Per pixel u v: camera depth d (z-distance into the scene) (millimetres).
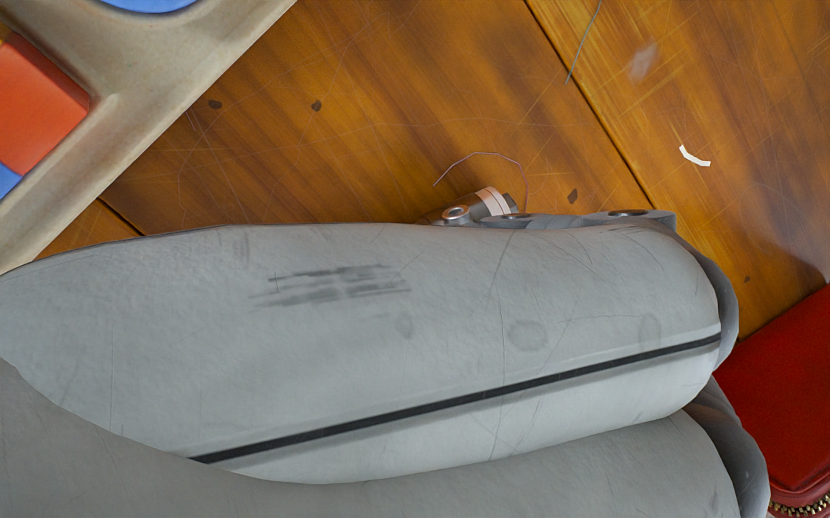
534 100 296
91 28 215
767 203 368
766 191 365
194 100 233
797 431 331
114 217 248
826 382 346
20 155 199
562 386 59
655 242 69
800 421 334
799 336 376
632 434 67
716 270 74
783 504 317
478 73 283
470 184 298
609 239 68
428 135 283
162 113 230
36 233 231
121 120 227
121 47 220
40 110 197
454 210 271
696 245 358
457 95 283
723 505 71
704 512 68
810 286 402
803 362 361
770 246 379
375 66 266
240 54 232
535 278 60
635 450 66
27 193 226
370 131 273
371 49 263
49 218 231
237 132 255
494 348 56
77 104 199
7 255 231
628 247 67
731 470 76
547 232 68
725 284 73
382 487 53
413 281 55
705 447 73
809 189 376
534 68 292
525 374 57
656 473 66
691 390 68
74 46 215
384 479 53
